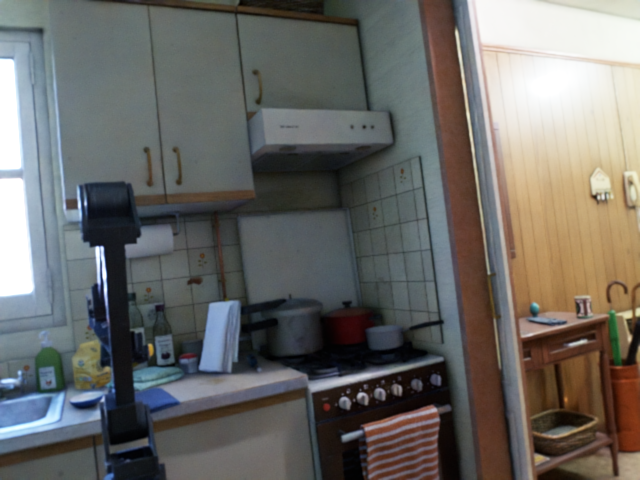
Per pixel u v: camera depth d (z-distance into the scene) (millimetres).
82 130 1549
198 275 1973
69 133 1532
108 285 771
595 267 2963
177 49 1696
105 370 1662
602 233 3015
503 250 1613
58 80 1531
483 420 1599
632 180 3109
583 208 2960
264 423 1448
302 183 2207
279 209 2151
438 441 1647
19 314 1734
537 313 2624
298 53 1888
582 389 2833
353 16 2046
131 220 775
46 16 1825
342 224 2207
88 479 1244
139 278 1879
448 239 1641
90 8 1587
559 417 2738
